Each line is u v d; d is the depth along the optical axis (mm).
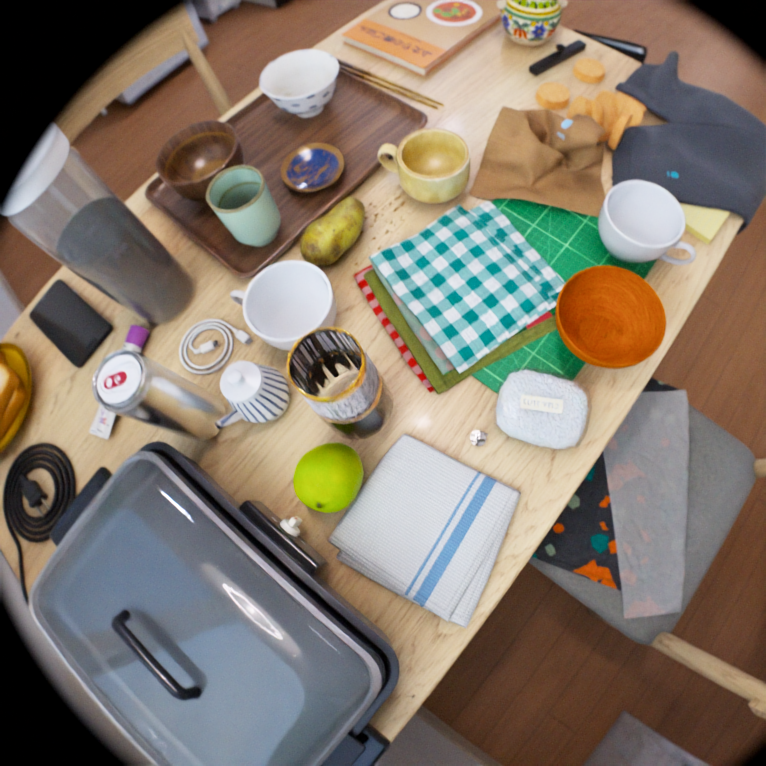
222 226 535
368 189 551
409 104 571
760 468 678
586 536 666
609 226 461
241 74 1607
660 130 564
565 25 1663
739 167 543
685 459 688
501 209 534
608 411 462
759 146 540
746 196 528
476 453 452
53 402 478
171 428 392
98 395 327
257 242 501
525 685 991
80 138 1559
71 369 489
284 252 526
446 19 635
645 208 503
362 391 335
